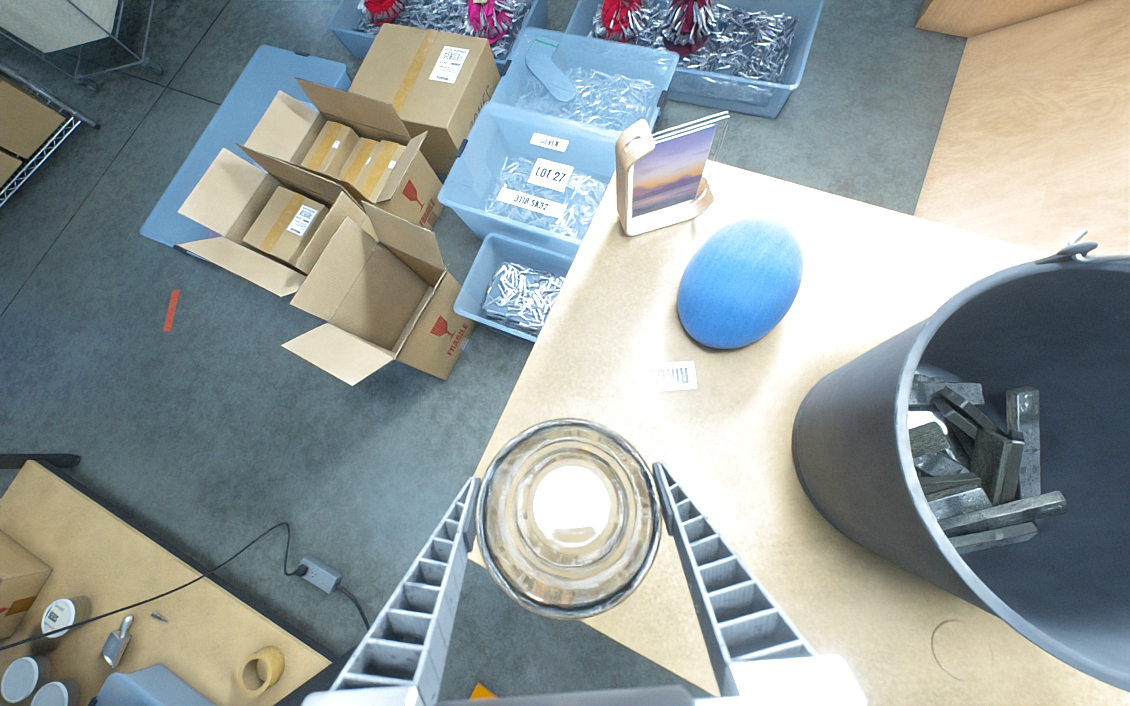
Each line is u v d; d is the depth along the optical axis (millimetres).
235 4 2232
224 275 1801
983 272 584
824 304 602
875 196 1507
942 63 1602
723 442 574
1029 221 1249
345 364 1137
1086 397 424
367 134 1528
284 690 1210
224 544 1506
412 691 113
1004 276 327
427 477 1469
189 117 2067
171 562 1350
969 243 596
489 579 1360
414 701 111
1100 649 302
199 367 1704
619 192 590
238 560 1485
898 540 358
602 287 653
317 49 2067
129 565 1366
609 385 614
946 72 1591
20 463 1504
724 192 666
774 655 116
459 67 1521
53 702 1246
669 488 178
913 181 1502
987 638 484
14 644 879
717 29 1635
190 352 1727
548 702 78
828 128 1598
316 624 1397
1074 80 1325
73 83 2247
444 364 1483
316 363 1116
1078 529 424
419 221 1625
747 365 595
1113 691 458
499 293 1384
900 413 312
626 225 629
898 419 312
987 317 419
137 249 1901
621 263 659
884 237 614
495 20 1694
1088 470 433
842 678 106
